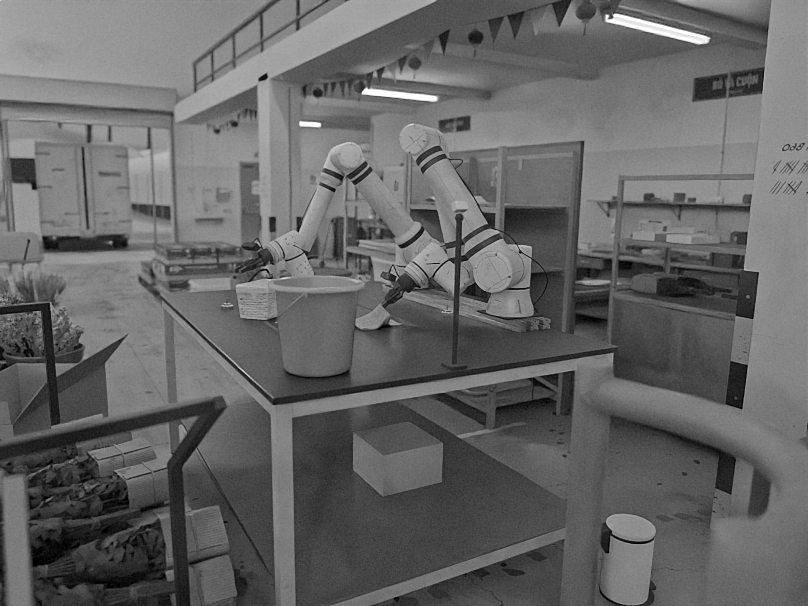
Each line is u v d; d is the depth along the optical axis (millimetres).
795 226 2304
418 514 2340
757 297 2452
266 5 8437
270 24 13432
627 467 3324
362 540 2155
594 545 1395
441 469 2598
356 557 2052
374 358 2031
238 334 2340
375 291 3446
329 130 14519
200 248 7776
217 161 13341
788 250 2333
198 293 3276
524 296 2548
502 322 2552
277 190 7472
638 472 3264
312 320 1749
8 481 927
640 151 6899
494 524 2276
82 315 7140
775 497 2442
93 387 3199
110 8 11835
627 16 4625
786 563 627
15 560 872
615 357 3991
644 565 2143
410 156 4398
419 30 4962
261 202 7738
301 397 1655
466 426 3893
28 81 10991
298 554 2062
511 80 8180
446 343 2255
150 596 1583
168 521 1762
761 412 2471
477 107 9346
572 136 7753
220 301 3046
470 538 2179
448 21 4688
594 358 1374
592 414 1337
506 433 3787
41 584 1482
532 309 2577
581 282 4426
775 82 2324
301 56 6297
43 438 1079
